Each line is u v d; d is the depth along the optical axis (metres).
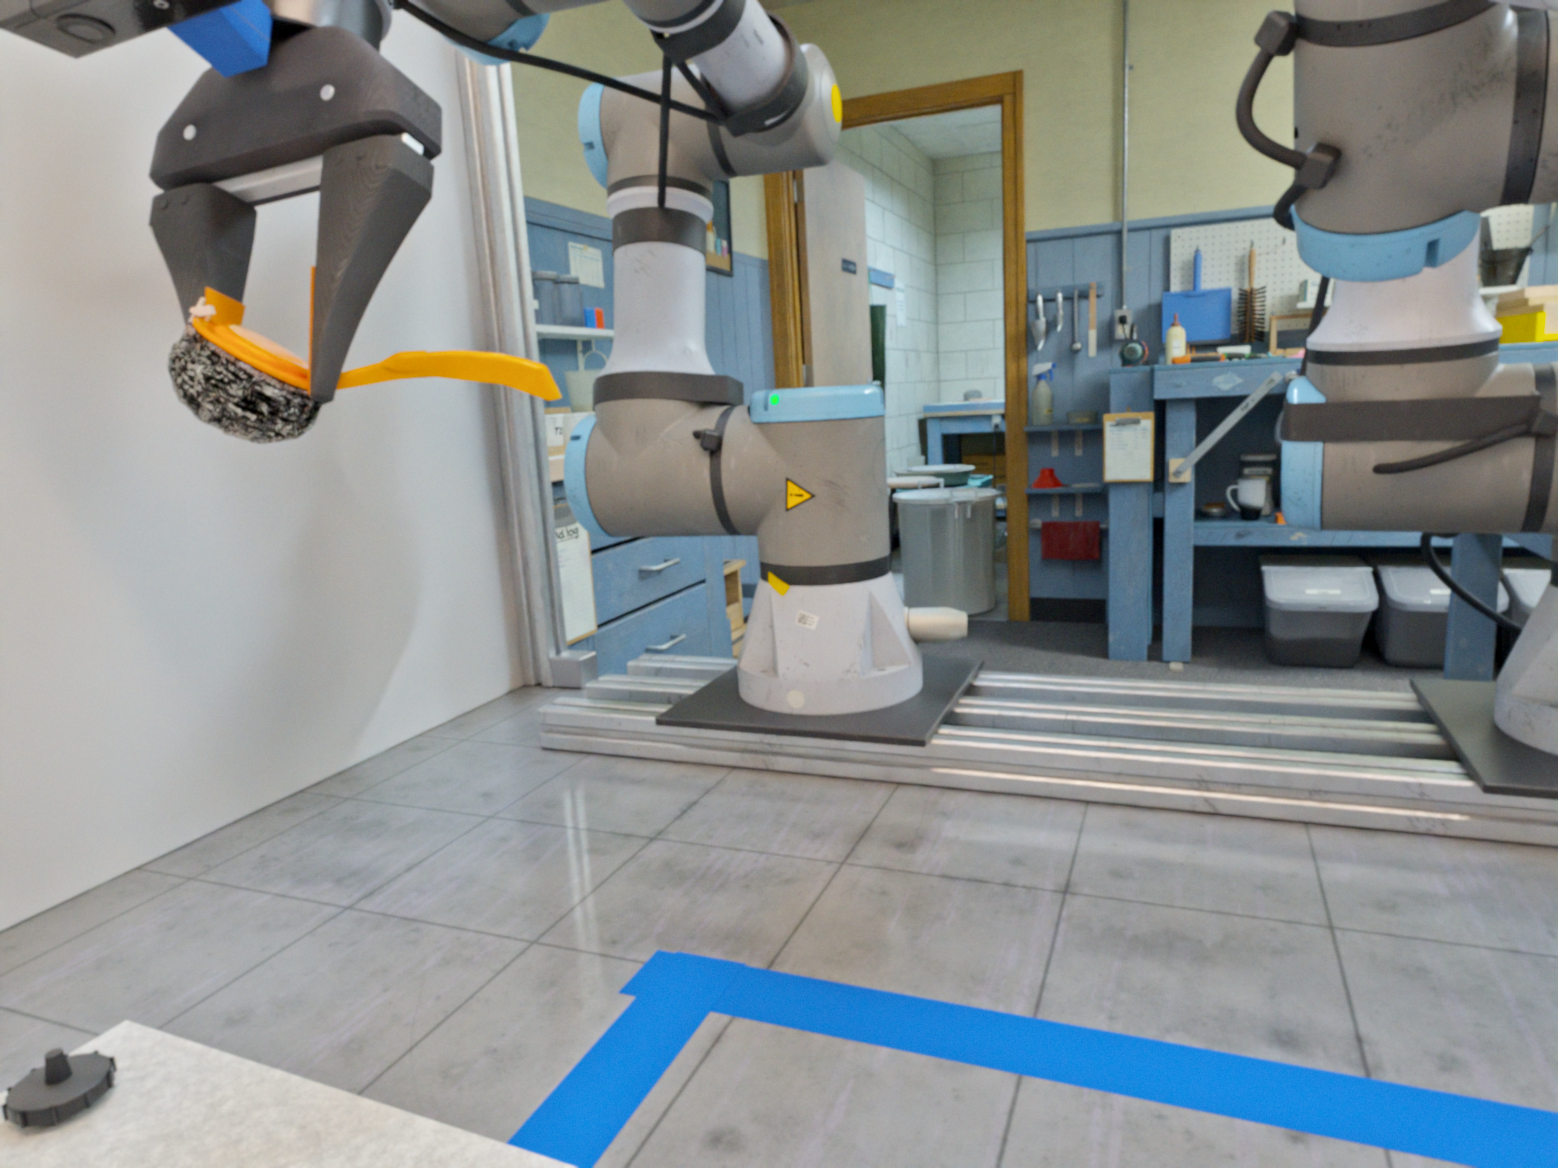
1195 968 0.407
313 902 0.505
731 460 0.646
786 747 0.643
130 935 0.483
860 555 0.644
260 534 0.626
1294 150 0.353
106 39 0.371
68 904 0.518
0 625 0.490
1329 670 3.231
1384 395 0.518
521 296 0.822
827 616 0.640
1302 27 0.341
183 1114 0.350
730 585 3.339
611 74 3.050
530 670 0.870
